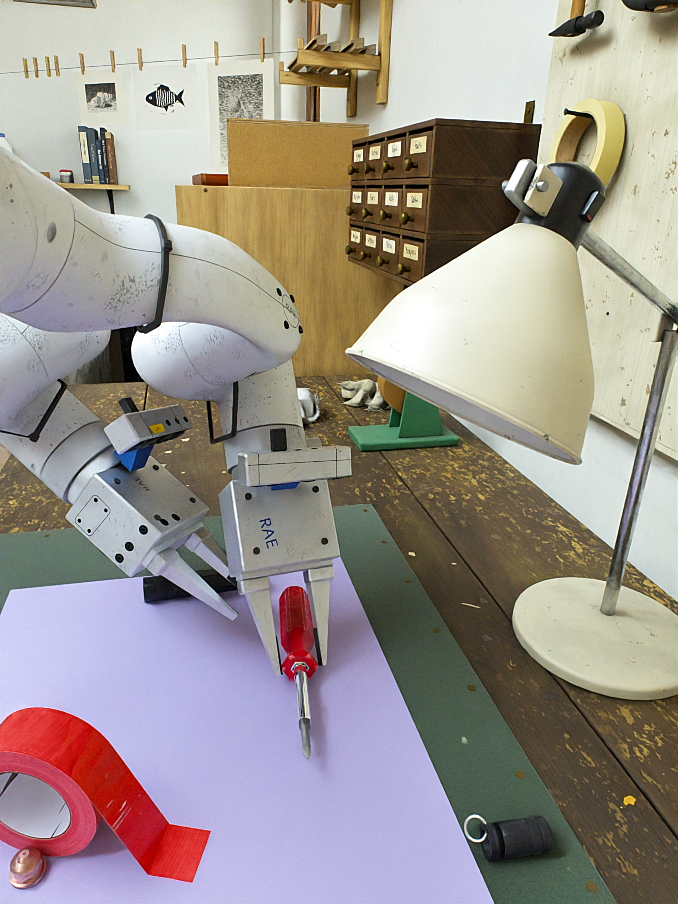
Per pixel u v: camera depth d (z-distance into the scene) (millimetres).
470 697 532
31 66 2976
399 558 731
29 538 750
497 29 1011
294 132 1323
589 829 427
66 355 517
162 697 520
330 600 650
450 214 905
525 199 355
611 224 721
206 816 423
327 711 511
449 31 1183
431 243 915
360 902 374
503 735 495
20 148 3090
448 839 412
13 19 2894
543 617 610
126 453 546
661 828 430
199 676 544
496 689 547
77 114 3090
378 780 452
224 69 2208
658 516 728
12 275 283
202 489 894
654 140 649
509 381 320
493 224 925
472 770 464
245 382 558
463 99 1144
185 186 1270
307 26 2957
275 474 494
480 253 362
